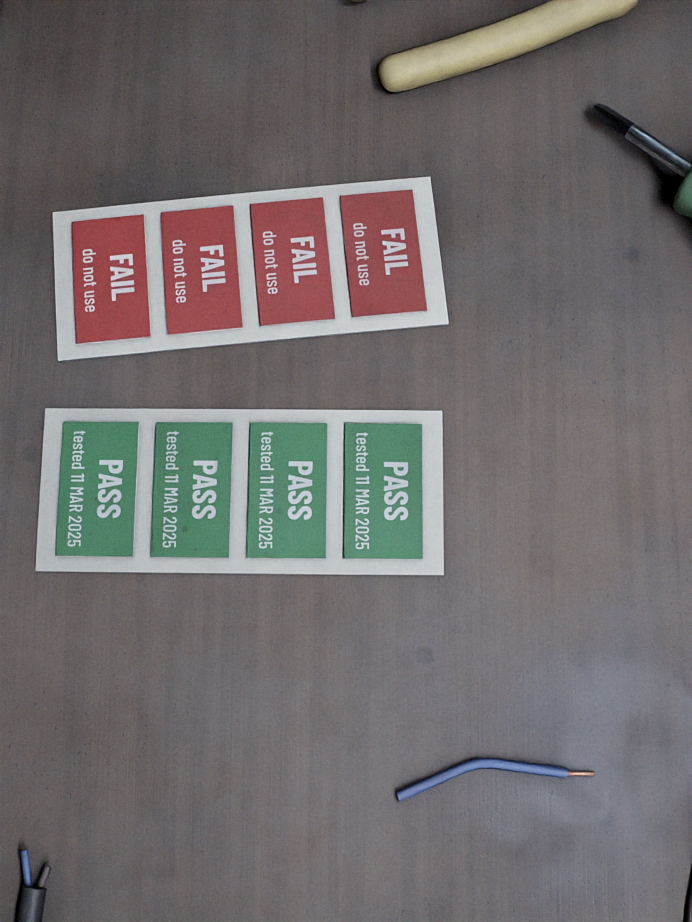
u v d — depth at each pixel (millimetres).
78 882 359
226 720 370
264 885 359
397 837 363
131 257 399
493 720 370
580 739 369
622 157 410
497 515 383
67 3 422
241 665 373
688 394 392
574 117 413
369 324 396
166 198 406
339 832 363
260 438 386
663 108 414
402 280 397
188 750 368
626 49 419
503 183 407
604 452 388
